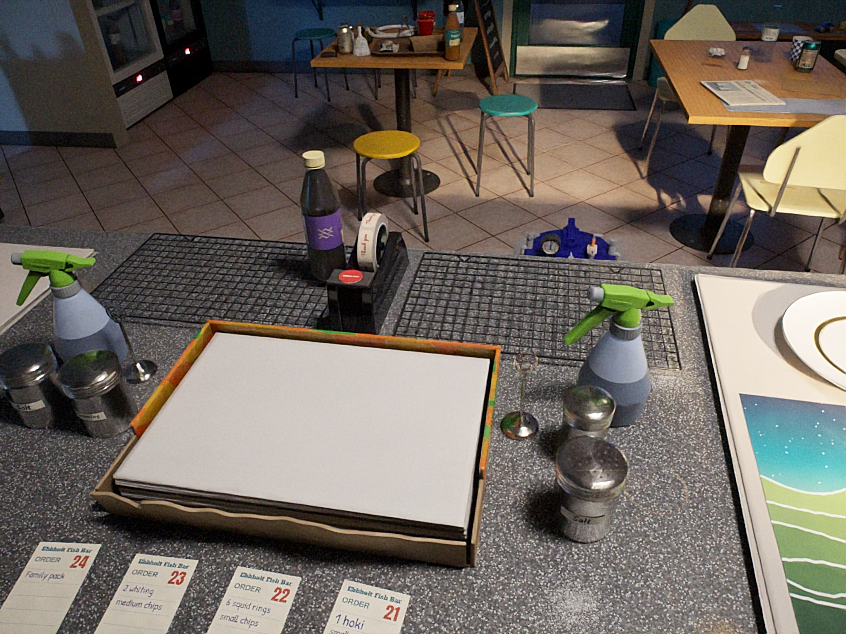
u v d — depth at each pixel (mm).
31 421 827
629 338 751
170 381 825
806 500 690
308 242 1041
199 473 709
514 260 1146
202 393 815
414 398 797
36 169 3810
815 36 4147
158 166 3785
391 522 668
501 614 616
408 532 674
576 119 4235
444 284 1089
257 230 3097
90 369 779
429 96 4717
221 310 1045
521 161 3689
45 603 635
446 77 5104
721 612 611
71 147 4090
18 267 1162
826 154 1983
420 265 1114
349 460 718
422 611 621
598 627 603
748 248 2826
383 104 4596
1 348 979
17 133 4095
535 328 982
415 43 2843
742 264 2727
